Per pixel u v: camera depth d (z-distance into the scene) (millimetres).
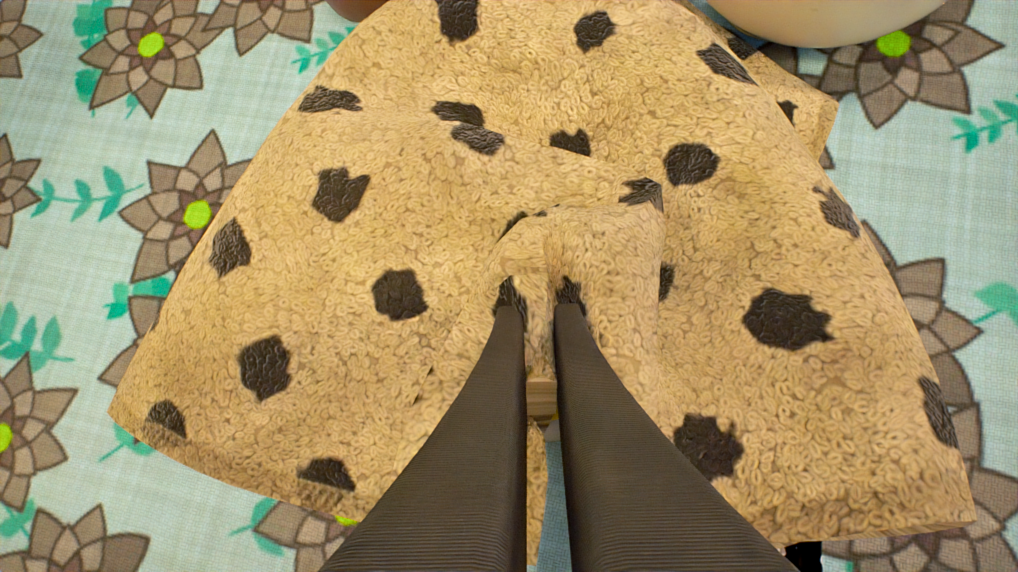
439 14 125
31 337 223
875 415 84
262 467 109
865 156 197
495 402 63
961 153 193
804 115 189
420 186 110
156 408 117
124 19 253
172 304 123
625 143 119
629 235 97
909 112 198
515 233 99
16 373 221
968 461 172
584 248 95
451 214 112
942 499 79
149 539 200
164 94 241
